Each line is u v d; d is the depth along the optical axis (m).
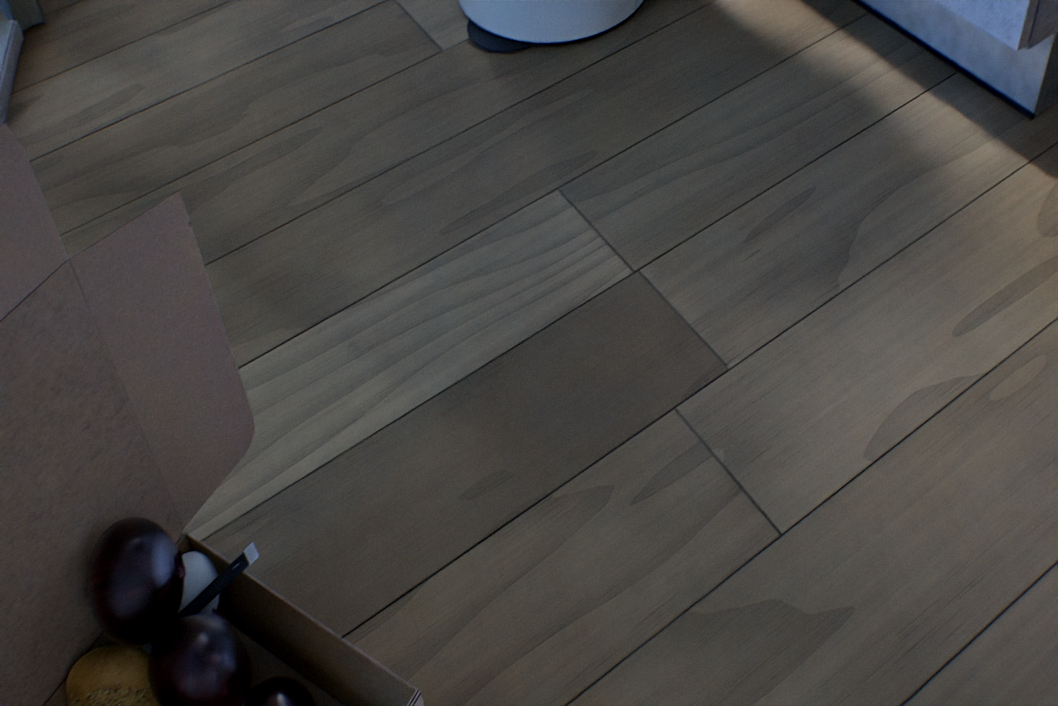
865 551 0.909
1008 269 1.111
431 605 0.905
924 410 1.001
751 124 1.297
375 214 1.237
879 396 1.015
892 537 0.916
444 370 1.075
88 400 0.719
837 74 1.350
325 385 1.073
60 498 0.720
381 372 1.079
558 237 1.190
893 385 1.022
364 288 1.159
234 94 1.414
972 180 1.204
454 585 0.916
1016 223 1.154
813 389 1.026
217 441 0.848
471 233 1.204
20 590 0.710
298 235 1.223
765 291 1.114
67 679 0.759
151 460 0.788
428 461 1.003
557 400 1.039
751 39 1.413
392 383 1.068
